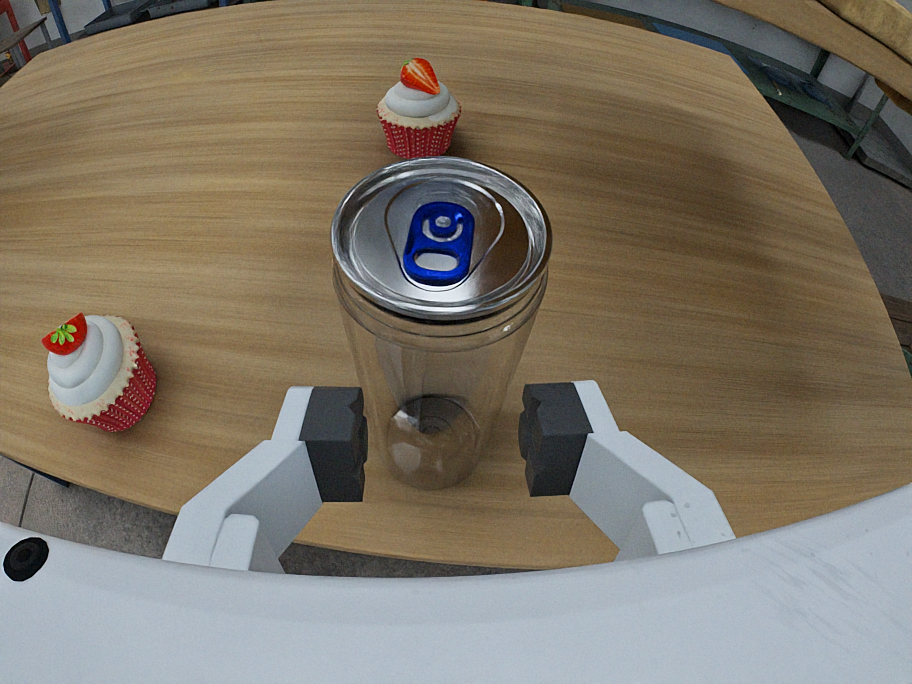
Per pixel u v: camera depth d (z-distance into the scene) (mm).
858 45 60
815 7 57
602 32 565
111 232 315
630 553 65
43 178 358
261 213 327
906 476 236
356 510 224
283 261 303
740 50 2012
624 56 522
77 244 308
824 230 370
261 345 269
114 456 225
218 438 237
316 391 87
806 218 376
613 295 303
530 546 218
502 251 110
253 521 60
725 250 336
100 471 219
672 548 57
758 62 1955
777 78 1829
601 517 81
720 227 351
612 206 350
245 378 257
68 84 482
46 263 297
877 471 239
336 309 285
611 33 568
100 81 472
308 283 294
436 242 109
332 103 410
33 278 288
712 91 500
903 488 52
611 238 331
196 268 298
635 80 483
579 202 349
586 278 309
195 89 435
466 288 104
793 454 247
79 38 1839
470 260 107
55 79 502
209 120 397
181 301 283
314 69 451
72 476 214
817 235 364
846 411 264
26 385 240
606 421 81
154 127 395
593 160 381
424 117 331
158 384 251
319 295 290
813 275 333
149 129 393
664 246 331
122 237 312
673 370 275
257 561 57
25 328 264
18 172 368
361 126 389
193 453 231
